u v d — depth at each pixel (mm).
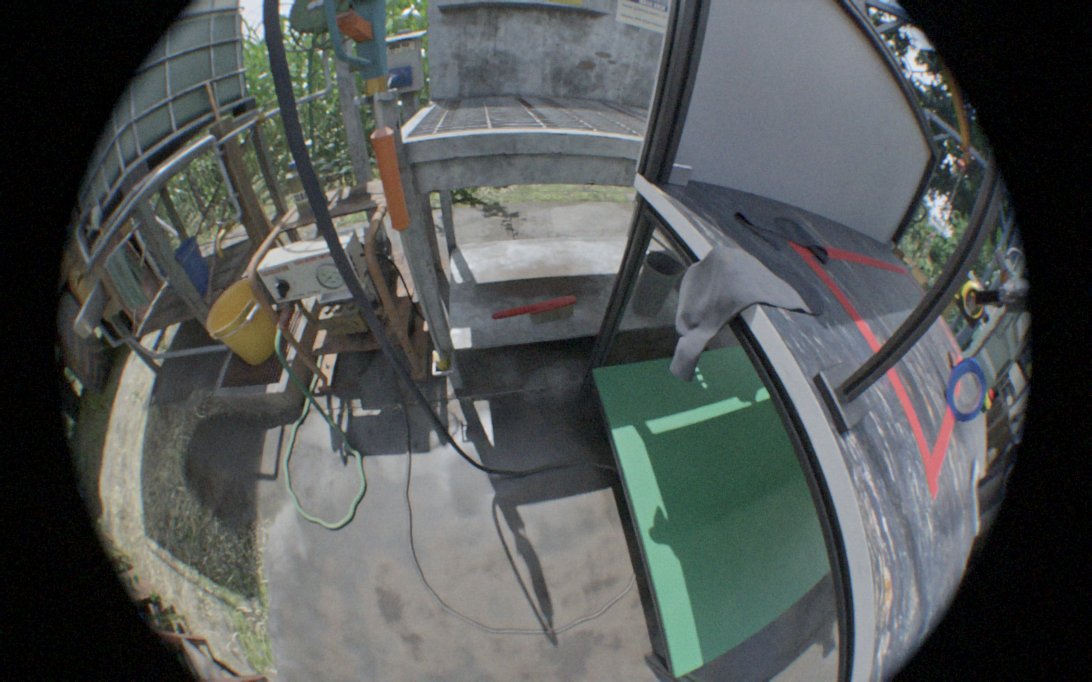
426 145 394
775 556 475
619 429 713
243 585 390
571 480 830
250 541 513
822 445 167
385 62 243
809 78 246
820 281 296
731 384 813
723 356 880
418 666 415
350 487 736
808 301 255
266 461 714
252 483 646
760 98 307
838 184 446
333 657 352
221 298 711
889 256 555
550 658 481
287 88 96
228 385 756
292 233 1412
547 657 483
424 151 401
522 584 627
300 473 726
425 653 450
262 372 823
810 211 521
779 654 358
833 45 157
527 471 823
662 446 687
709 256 300
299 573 511
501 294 1042
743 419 737
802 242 356
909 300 365
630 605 587
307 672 265
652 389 791
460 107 636
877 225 569
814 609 439
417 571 608
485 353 1100
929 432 140
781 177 443
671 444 690
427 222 1198
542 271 1133
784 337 219
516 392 1014
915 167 321
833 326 239
